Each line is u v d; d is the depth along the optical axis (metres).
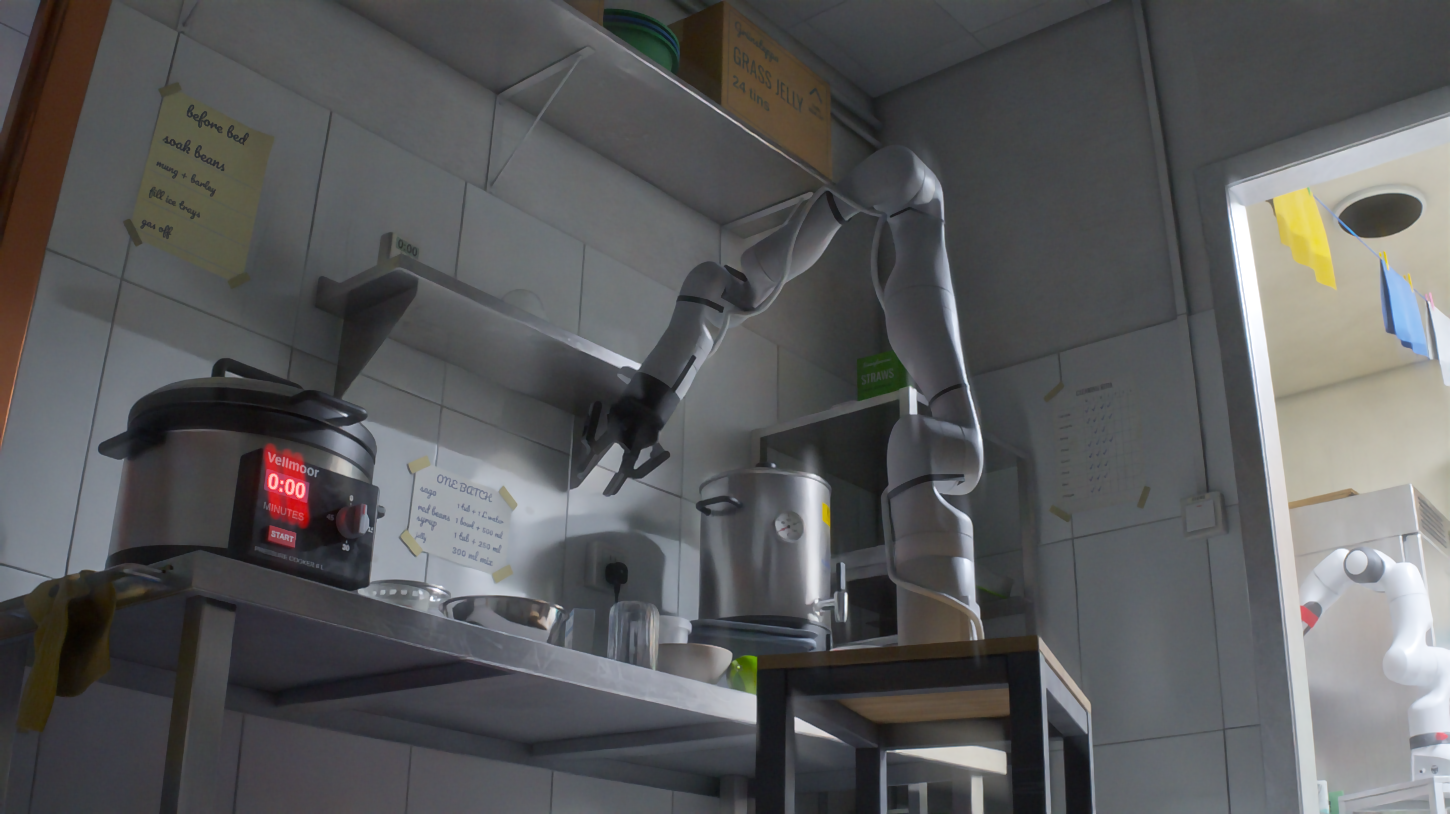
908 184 1.912
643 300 2.875
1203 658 2.740
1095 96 3.367
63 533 1.813
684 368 2.017
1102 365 3.114
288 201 2.247
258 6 2.300
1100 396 3.090
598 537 2.607
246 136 2.208
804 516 2.531
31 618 1.522
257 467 1.539
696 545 2.811
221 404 1.599
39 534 1.785
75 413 1.870
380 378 2.307
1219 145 3.096
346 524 1.591
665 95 2.696
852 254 3.560
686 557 2.779
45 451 1.821
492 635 1.561
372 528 1.638
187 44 2.160
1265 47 3.092
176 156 2.097
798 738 2.217
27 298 1.852
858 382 3.309
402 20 2.487
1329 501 4.641
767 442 3.035
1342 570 3.882
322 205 2.299
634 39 2.670
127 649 1.765
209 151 2.146
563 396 2.549
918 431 1.710
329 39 2.406
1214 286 2.989
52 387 1.852
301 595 1.383
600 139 2.842
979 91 3.615
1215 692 2.700
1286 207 3.576
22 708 1.311
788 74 3.001
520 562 2.442
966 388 1.779
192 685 1.297
